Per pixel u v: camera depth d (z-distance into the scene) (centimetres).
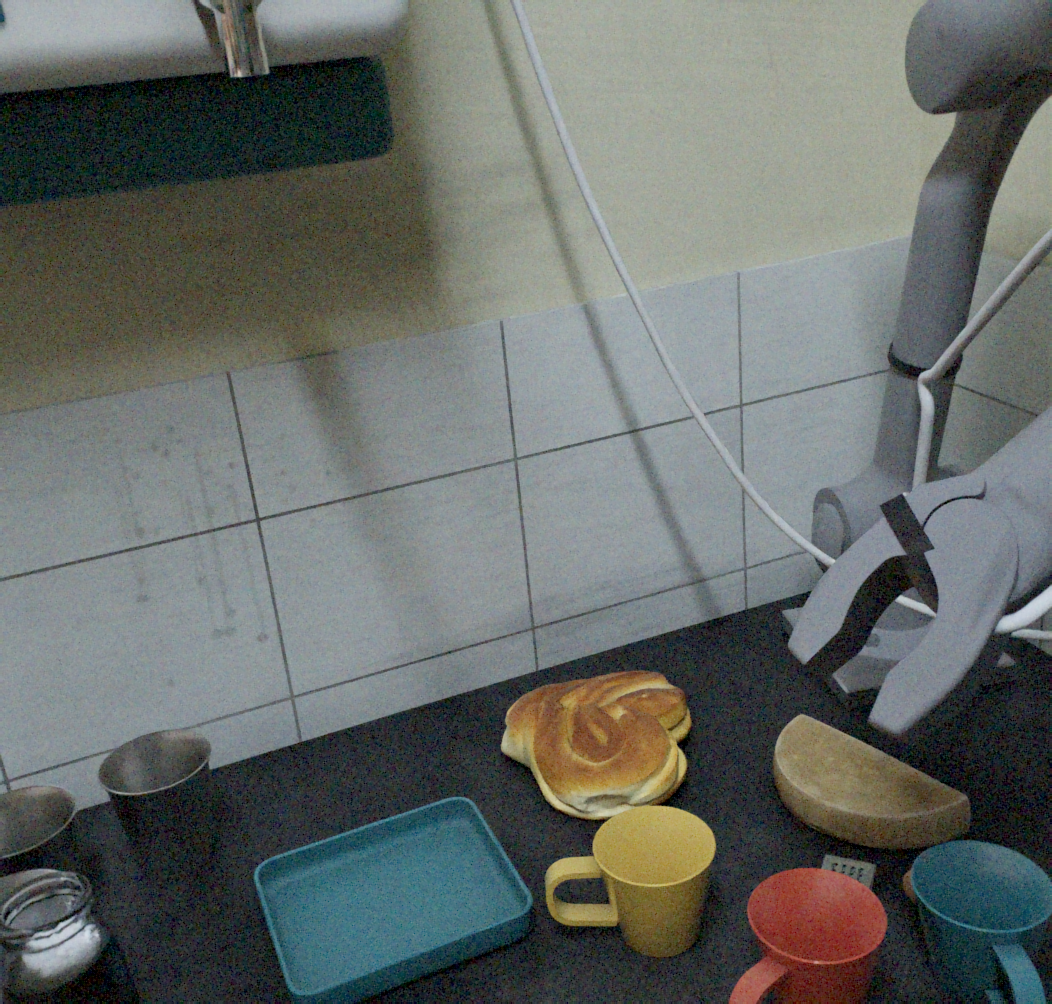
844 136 101.0
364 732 100.6
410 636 100.8
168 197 83.4
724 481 107.2
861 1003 69.4
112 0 61.5
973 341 101.8
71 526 87.6
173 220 84.0
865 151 102.2
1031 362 96.6
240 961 79.3
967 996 71.2
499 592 102.5
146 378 86.8
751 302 102.1
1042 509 62.7
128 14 62.0
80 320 84.0
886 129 102.3
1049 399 95.8
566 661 107.4
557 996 74.3
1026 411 98.3
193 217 84.4
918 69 78.3
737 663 104.9
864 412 110.3
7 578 87.2
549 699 93.9
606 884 75.1
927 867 73.5
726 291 100.9
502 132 90.3
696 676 103.7
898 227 106.0
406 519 97.0
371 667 100.4
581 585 105.3
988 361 100.8
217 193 84.5
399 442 94.6
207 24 63.3
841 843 84.0
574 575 104.7
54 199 70.4
